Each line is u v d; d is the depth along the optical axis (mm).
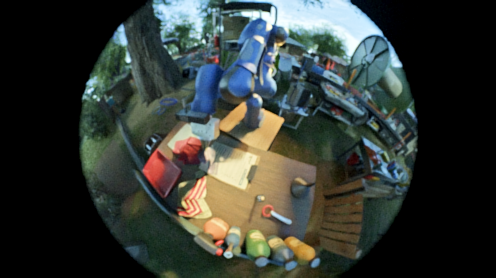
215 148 595
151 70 1848
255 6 821
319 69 1732
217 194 438
